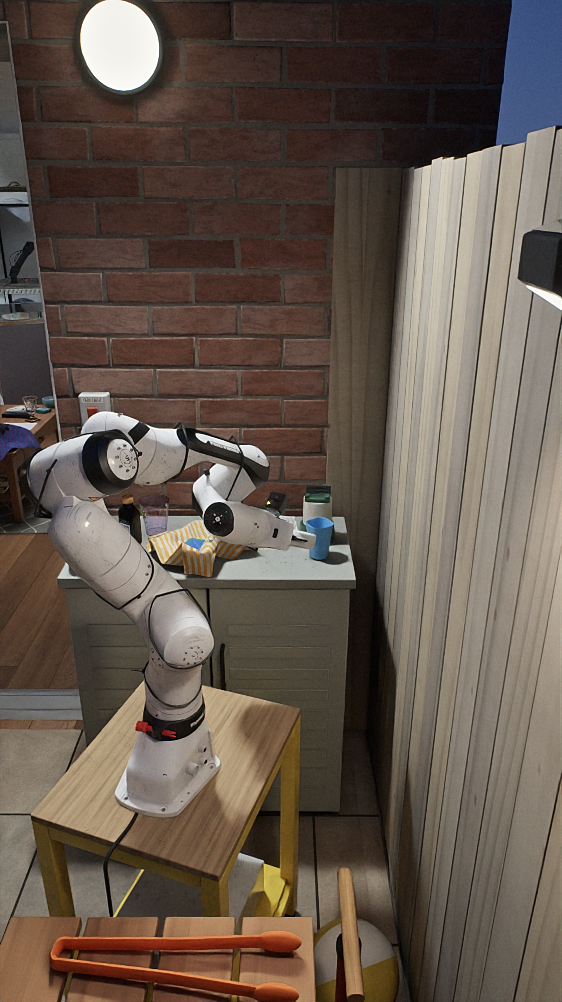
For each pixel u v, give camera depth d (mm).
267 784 1397
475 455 1075
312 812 2125
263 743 1467
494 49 1648
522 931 854
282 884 1734
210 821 1282
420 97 1688
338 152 1736
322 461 2059
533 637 824
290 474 2075
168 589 1289
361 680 2370
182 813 1299
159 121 1707
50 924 871
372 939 1567
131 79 1605
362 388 1970
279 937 829
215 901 1207
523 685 858
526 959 838
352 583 1764
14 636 2971
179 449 1311
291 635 1836
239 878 1636
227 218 1794
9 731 2439
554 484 763
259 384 1965
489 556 1000
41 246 1820
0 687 2660
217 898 1202
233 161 1744
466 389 1125
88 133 1719
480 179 1050
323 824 2083
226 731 1500
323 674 1886
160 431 1312
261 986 778
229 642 1848
